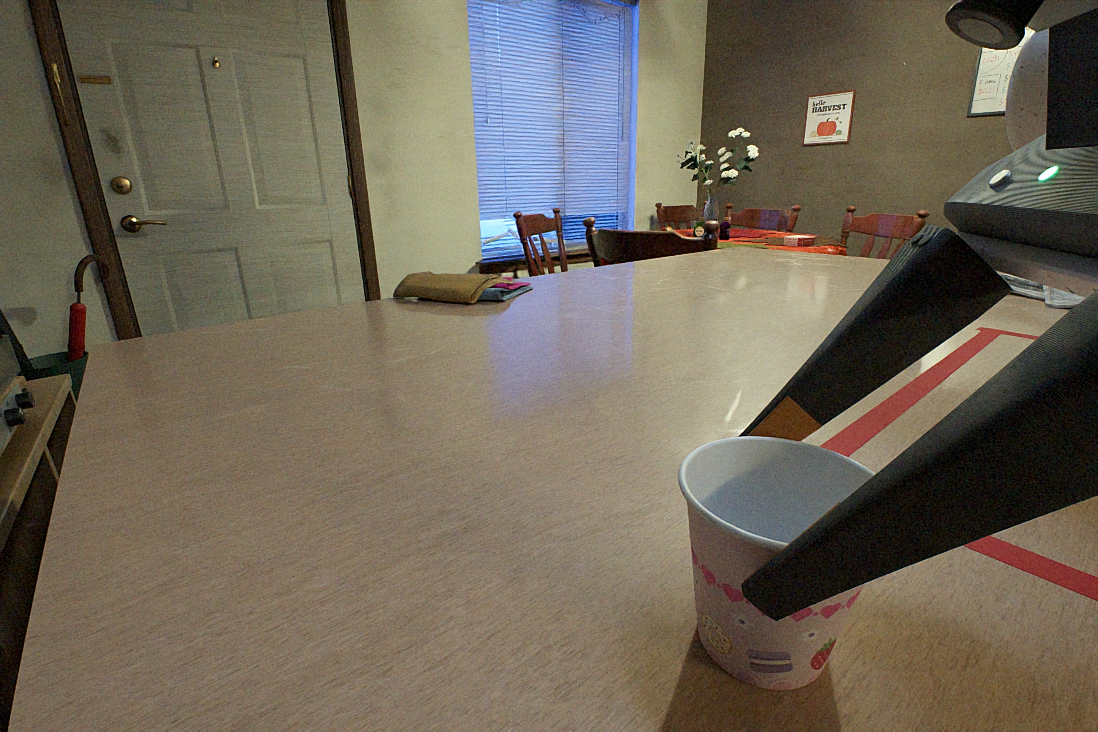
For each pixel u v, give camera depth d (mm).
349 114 2249
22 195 1691
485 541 232
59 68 1658
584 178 3196
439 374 446
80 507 261
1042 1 104
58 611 193
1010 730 142
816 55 2929
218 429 349
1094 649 166
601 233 1726
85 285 1856
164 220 1955
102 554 225
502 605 196
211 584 208
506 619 189
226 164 2032
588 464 296
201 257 2065
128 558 223
